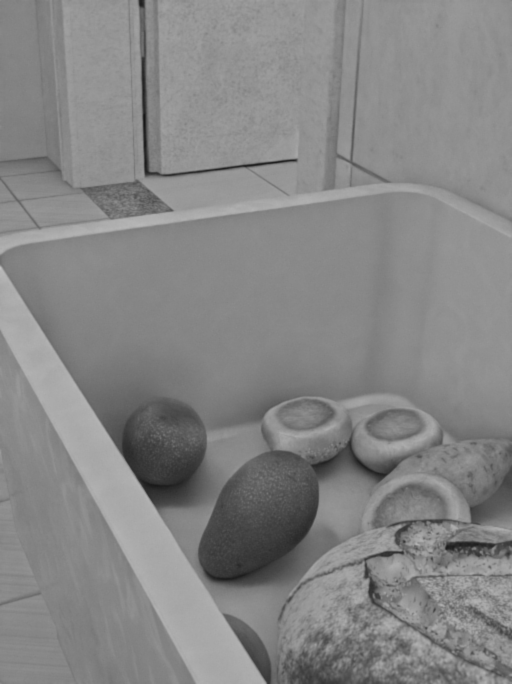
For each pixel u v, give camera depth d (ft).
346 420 2.574
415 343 2.824
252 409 2.758
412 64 2.802
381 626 1.602
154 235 2.432
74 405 1.652
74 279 2.384
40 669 2.701
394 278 2.790
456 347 2.655
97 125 6.200
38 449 1.806
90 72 6.041
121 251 2.410
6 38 6.454
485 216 2.523
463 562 1.800
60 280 2.369
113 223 2.420
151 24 6.158
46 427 1.667
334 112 3.221
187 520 2.394
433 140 2.777
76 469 1.501
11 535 3.209
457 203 2.608
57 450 1.619
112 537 1.369
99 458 1.515
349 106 3.150
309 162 3.401
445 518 2.186
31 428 1.826
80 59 5.981
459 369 2.656
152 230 2.425
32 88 6.661
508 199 2.533
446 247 2.638
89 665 1.844
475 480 2.348
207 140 6.569
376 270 2.766
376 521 2.247
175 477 2.384
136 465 2.382
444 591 1.652
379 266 2.765
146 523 1.375
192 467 2.390
